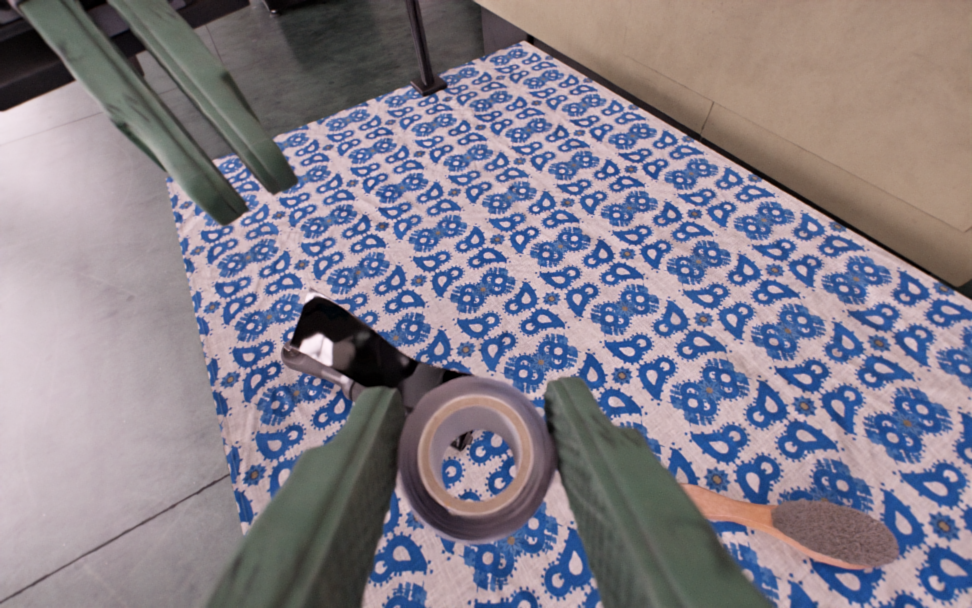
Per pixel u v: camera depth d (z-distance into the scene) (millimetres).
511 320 489
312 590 55
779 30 579
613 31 840
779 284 488
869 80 519
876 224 593
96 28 129
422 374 128
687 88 755
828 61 547
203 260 591
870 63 511
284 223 623
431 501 103
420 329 492
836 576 325
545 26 1017
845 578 324
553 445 111
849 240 517
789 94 607
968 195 490
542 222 580
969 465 362
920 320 446
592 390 431
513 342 472
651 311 481
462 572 347
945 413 389
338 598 62
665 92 801
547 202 603
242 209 133
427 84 810
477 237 573
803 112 602
